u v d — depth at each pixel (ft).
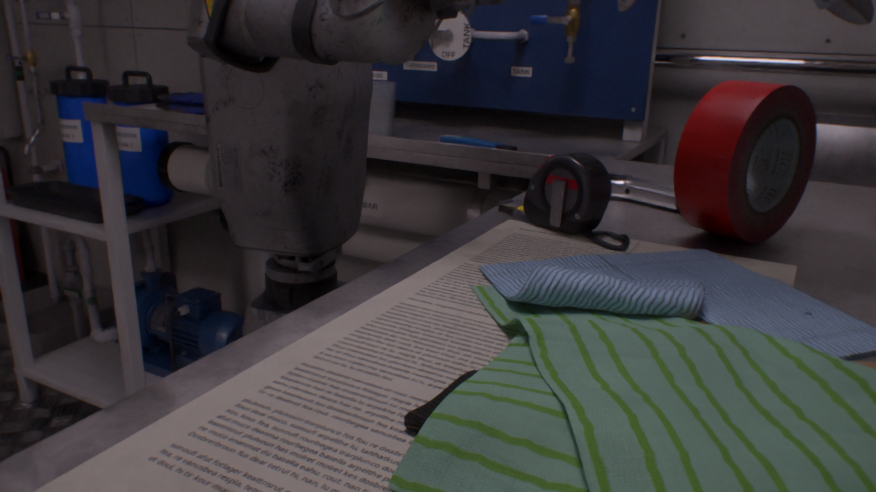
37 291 8.778
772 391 1.054
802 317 1.423
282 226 2.529
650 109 5.081
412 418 1.007
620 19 4.183
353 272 6.823
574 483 0.852
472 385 1.035
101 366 6.744
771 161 2.007
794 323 1.391
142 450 0.957
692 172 1.839
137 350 5.818
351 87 2.512
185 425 1.017
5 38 8.436
